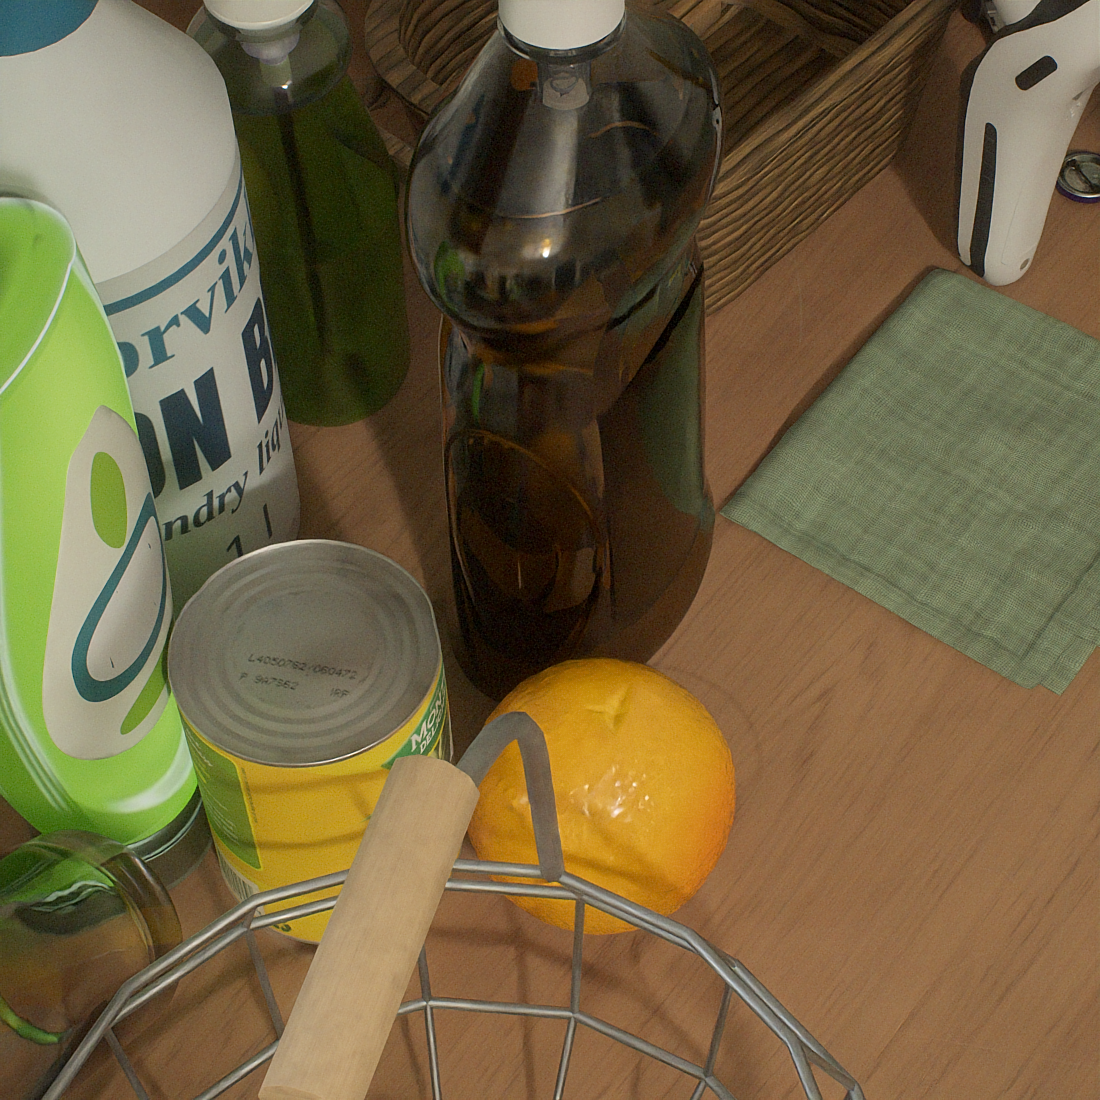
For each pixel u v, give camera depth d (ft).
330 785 2.242
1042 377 2.880
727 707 2.637
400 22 2.875
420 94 2.787
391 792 1.522
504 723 1.699
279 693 2.256
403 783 1.521
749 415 2.878
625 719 2.308
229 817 2.335
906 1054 2.392
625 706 2.317
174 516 2.511
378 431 2.879
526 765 1.843
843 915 2.484
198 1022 2.434
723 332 2.956
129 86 2.199
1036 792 2.563
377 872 1.482
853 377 2.863
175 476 2.468
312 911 2.167
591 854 2.292
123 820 2.372
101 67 2.180
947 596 2.704
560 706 2.321
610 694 2.326
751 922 2.483
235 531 2.590
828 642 2.684
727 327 2.960
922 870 2.512
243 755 2.215
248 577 2.338
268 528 2.646
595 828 2.284
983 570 2.717
